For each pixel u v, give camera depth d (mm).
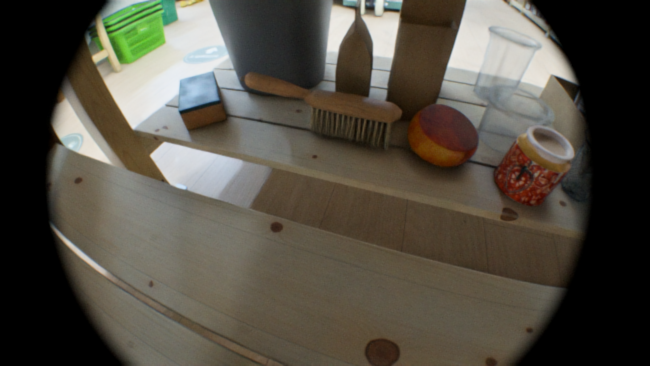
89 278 182
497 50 1349
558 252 478
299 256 199
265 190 635
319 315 168
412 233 538
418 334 156
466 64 1175
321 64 522
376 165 370
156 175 527
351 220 566
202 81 486
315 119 402
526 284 173
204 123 449
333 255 199
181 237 213
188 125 437
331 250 202
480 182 341
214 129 446
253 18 388
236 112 483
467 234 530
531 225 299
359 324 163
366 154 387
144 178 265
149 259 198
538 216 296
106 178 267
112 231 217
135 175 269
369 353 150
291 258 198
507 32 1667
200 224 222
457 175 351
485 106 486
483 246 507
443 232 536
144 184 259
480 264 480
